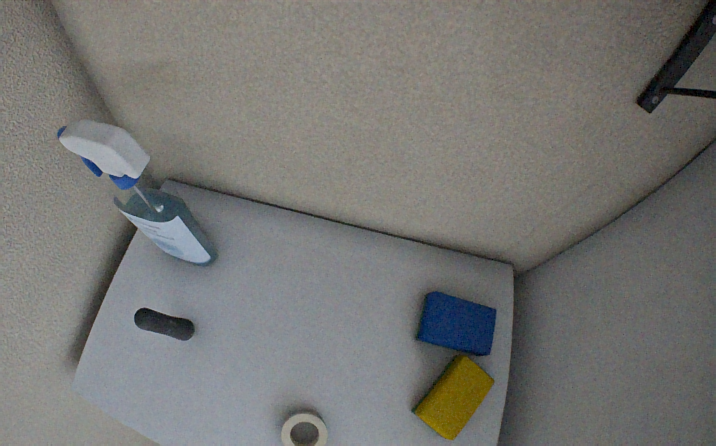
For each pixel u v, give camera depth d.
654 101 0.112
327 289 0.387
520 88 0.176
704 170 0.108
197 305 0.370
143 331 0.346
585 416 0.182
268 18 0.193
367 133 0.273
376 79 0.218
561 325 0.289
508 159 0.240
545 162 0.224
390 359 0.338
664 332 0.127
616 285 0.212
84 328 0.367
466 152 0.252
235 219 0.438
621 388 0.153
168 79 0.274
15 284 0.236
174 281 0.386
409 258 0.410
